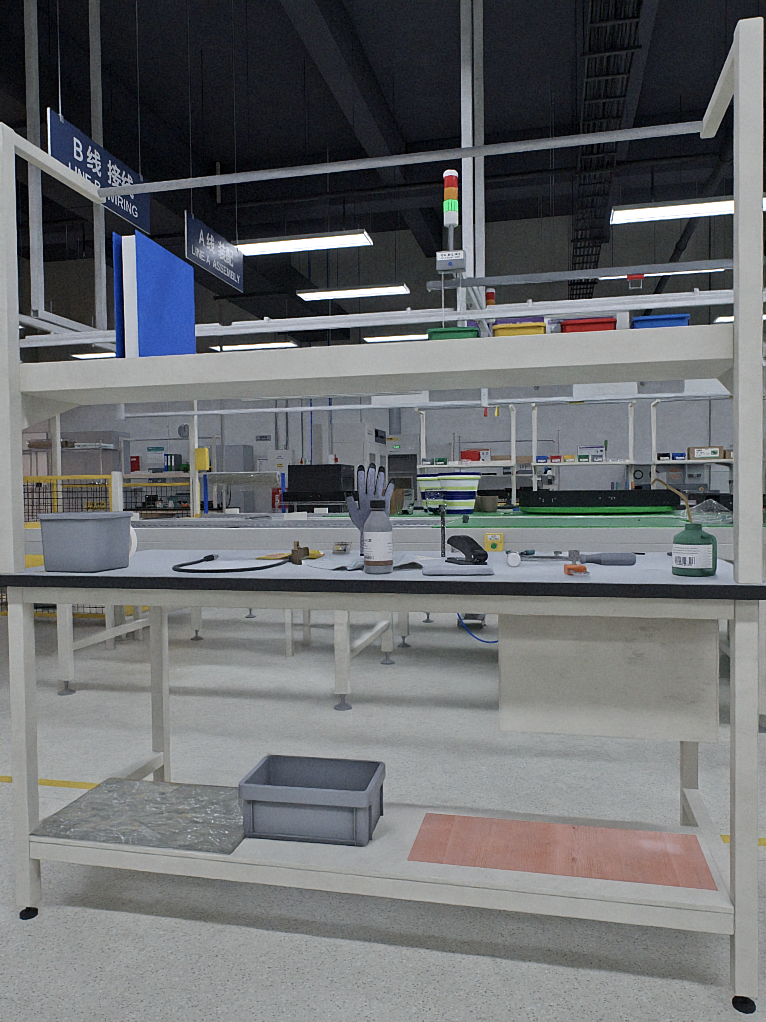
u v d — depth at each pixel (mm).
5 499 1661
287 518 4402
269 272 9614
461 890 1489
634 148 9164
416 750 2801
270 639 4957
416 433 13100
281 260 10035
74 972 1523
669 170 9084
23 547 1693
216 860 1606
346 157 9953
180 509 10500
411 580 1466
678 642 1513
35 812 1727
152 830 1725
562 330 1508
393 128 9082
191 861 1616
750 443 1325
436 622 5519
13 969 1535
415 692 3608
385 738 2942
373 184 9885
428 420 13047
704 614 1374
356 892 1537
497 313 3530
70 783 2521
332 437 9872
